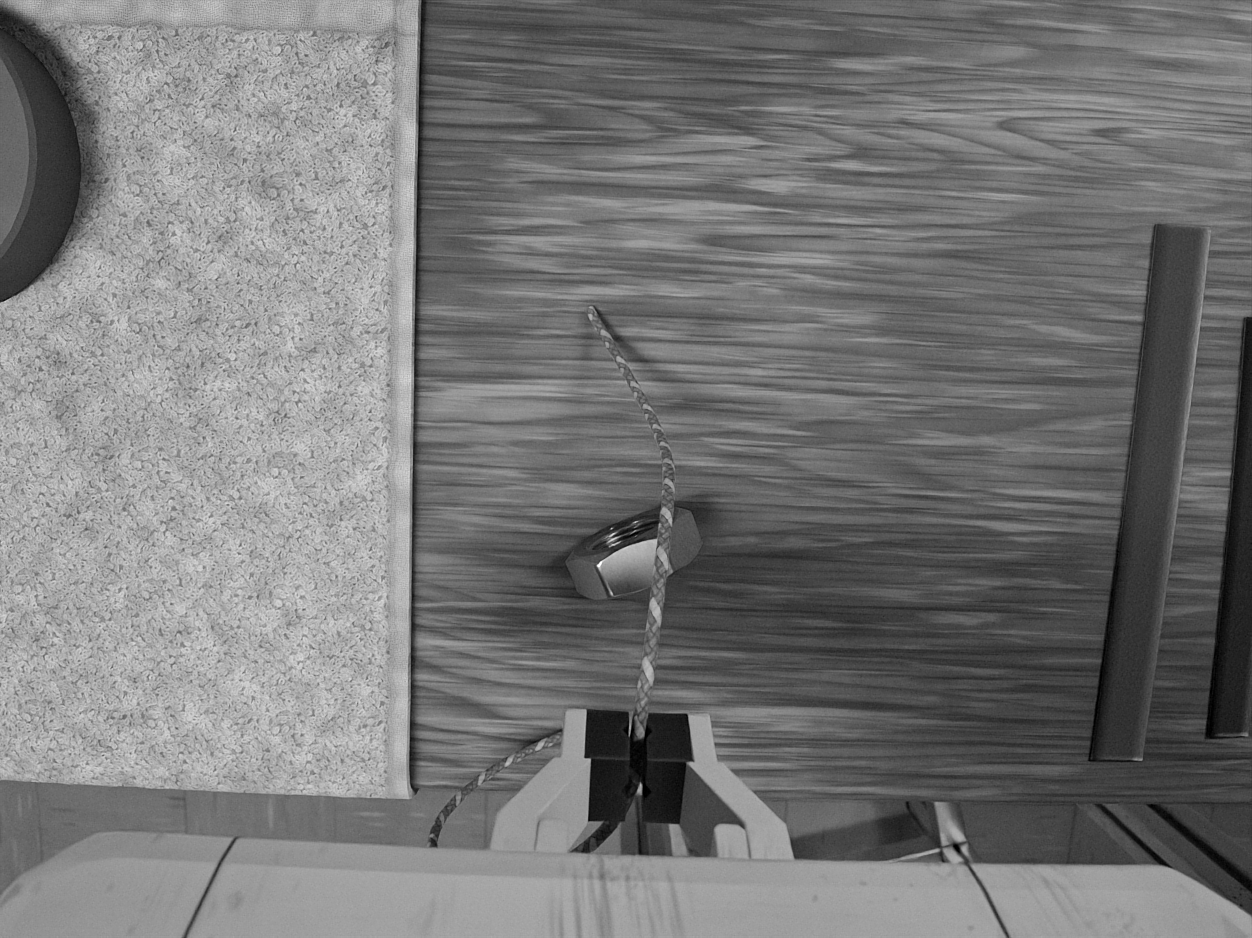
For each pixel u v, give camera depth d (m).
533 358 0.275
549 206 0.269
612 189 0.268
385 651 0.282
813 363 0.277
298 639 0.281
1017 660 0.292
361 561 0.278
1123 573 0.288
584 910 0.119
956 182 0.271
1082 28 0.265
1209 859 0.493
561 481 0.280
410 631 0.285
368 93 0.259
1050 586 0.289
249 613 0.279
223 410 0.271
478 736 0.291
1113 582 0.290
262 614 0.280
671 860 0.130
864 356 0.277
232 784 0.287
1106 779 0.299
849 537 0.285
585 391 0.277
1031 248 0.274
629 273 0.272
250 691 0.283
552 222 0.269
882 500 0.284
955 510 0.285
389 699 0.284
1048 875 0.130
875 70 0.266
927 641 0.291
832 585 0.287
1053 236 0.274
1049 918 0.122
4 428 0.270
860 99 0.267
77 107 0.257
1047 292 0.276
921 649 0.291
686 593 0.286
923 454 0.282
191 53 0.256
